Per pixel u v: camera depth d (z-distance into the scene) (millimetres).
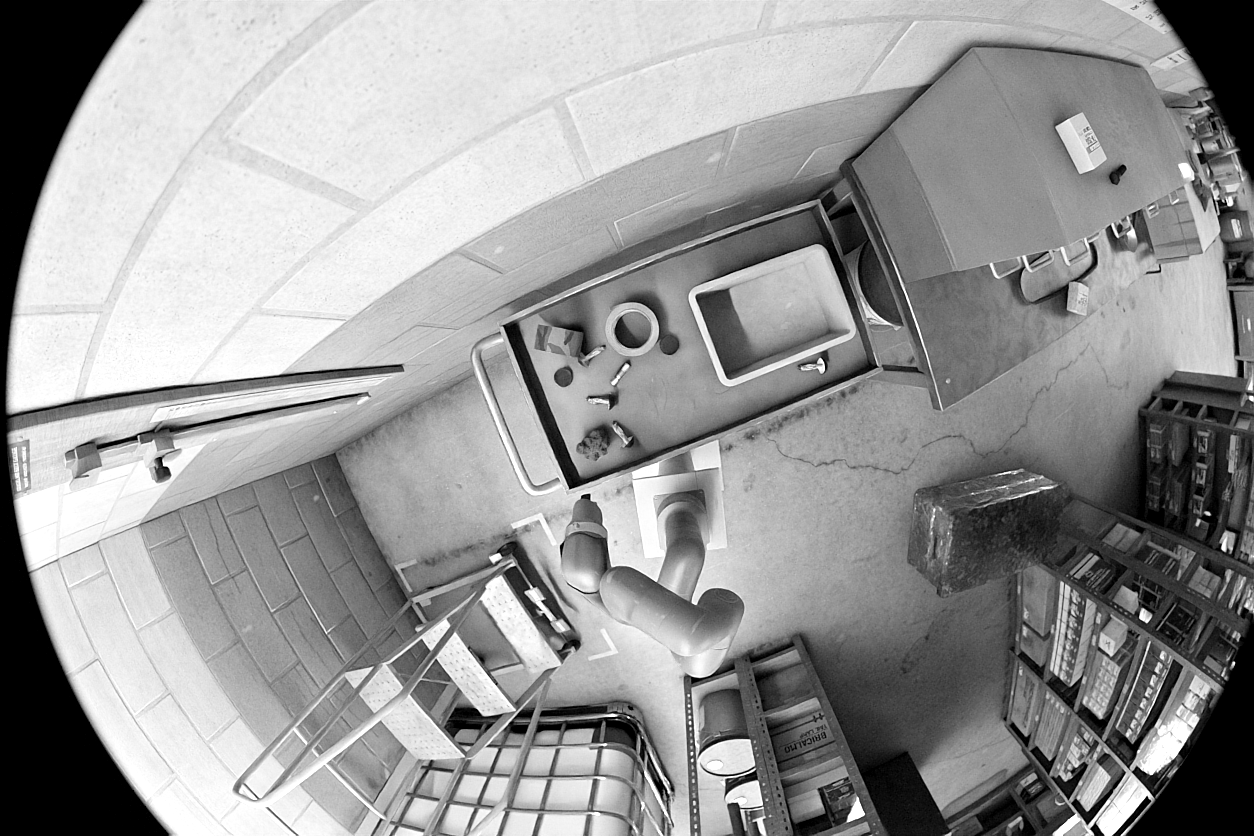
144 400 278
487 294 808
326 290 430
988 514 1438
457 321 884
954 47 356
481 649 1954
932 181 585
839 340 821
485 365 1684
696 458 1791
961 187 521
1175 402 1419
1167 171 306
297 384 609
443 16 171
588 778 1427
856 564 1835
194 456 598
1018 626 1768
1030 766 2020
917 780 1705
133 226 123
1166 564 849
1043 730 1414
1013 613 1853
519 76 267
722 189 776
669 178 623
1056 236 372
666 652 1914
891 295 1164
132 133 73
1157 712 538
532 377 970
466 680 1421
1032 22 259
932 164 561
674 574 829
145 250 151
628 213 714
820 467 1791
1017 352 834
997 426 1740
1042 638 1541
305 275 368
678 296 940
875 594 1851
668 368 958
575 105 340
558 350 865
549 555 1874
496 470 1839
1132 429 1693
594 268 994
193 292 242
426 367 1174
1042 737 1410
